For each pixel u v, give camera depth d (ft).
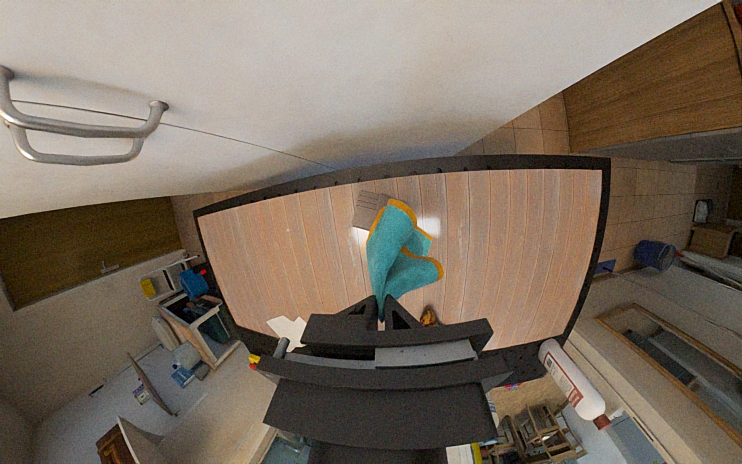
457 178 0.898
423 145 1.540
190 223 5.191
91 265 2.051
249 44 0.250
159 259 4.488
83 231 1.877
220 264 1.559
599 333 1.341
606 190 0.615
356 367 0.182
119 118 0.224
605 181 0.605
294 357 0.200
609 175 0.583
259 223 1.274
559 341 0.944
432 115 0.847
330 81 0.488
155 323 3.079
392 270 0.497
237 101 0.456
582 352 1.382
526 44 0.247
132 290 3.235
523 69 0.353
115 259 2.896
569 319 0.883
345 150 1.482
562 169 0.702
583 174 0.657
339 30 0.276
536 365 1.053
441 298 1.095
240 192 4.158
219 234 1.443
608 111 1.108
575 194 0.707
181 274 3.796
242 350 4.137
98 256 2.317
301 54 0.335
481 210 0.907
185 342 3.273
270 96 0.494
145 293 3.452
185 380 2.483
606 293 1.926
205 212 1.436
